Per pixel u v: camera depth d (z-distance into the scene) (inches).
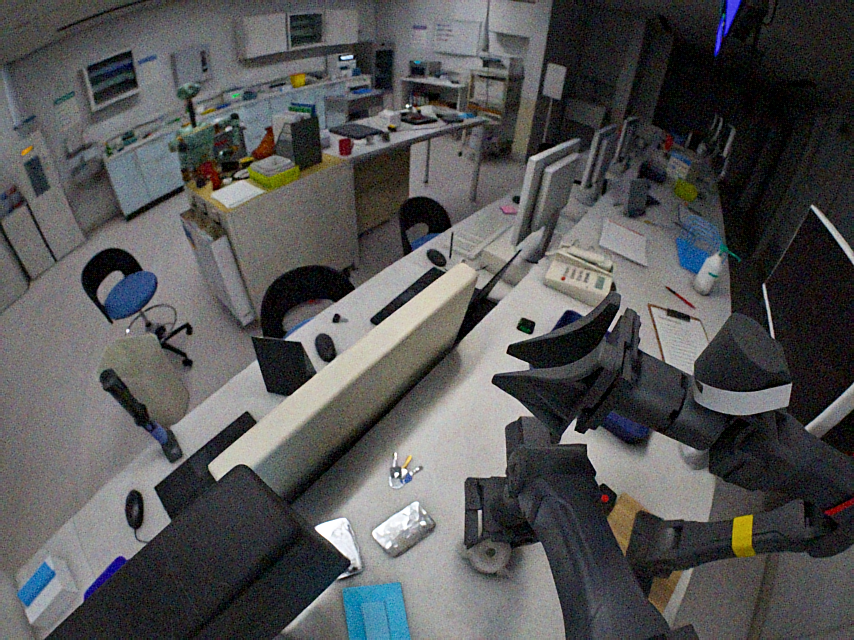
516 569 19.86
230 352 81.49
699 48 132.54
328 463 25.35
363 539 20.89
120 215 134.31
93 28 68.26
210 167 70.58
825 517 7.78
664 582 17.95
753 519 11.70
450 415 27.81
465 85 175.51
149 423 28.20
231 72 143.90
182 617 3.83
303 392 18.91
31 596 13.91
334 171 76.10
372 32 195.26
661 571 15.44
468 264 57.61
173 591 4.07
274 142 76.04
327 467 25.76
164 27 97.30
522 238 47.15
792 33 36.72
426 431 26.75
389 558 20.15
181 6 95.98
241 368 78.56
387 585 18.47
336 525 20.99
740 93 190.69
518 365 31.55
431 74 186.01
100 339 80.14
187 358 76.58
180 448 32.54
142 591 3.86
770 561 45.16
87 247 115.12
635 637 5.60
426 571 19.70
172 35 103.65
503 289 53.90
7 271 80.35
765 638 30.77
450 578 19.44
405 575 19.44
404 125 101.15
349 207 86.63
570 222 71.15
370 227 117.86
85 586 19.26
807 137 90.65
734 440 8.20
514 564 20.10
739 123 208.92
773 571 42.07
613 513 22.02
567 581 8.49
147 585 3.97
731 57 26.71
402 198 128.17
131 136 117.46
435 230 79.78
